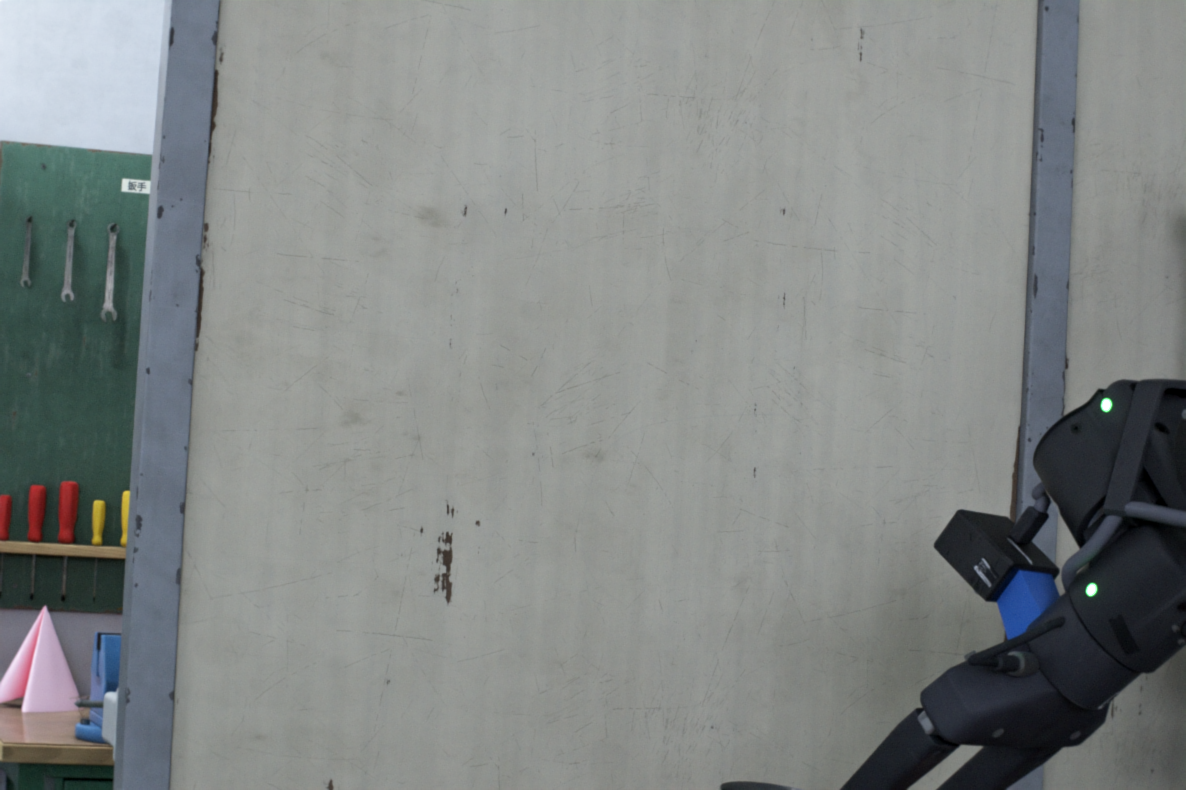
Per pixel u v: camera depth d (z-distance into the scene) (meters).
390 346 1.483
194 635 1.435
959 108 1.633
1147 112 1.689
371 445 1.477
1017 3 1.652
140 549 1.416
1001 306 1.641
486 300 1.507
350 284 1.475
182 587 1.433
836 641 1.590
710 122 1.565
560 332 1.524
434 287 1.494
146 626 1.416
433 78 1.497
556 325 1.523
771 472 1.575
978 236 1.636
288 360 1.460
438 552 1.491
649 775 1.539
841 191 1.598
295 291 1.462
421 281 1.491
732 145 1.570
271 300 1.457
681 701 1.548
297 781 1.455
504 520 1.508
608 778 1.529
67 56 4.193
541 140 1.522
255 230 1.454
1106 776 1.664
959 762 1.622
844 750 1.590
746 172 1.573
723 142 1.568
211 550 1.440
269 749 1.449
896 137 1.615
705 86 1.564
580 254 1.530
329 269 1.470
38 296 4.135
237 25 1.452
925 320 1.619
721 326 1.564
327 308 1.469
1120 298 1.677
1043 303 1.644
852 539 1.596
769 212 1.579
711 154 1.565
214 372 1.443
